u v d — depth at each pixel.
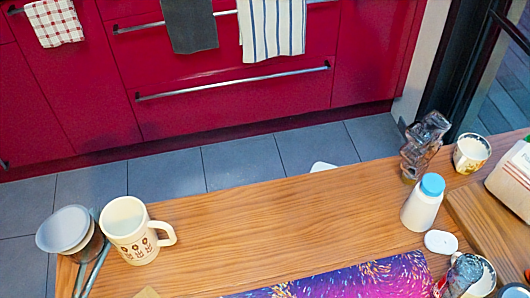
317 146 1.808
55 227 0.632
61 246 0.607
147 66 1.372
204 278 0.647
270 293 0.627
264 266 0.658
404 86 1.724
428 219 0.658
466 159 0.711
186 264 0.663
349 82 1.637
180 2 1.163
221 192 0.752
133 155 1.770
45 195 1.676
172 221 0.715
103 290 0.634
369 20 1.420
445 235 0.666
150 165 1.766
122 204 0.632
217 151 1.806
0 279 1.424
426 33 1.465
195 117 1.604
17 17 1.114
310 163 1.749
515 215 0.667
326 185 0.755
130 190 1.685
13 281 1.421
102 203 1.647
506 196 0.651
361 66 1.584
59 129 1.489
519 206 0.635
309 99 1.664
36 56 1.233
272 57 1.461
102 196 1.669
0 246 1.517
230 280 0.644
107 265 0.662
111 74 1.361
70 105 1.418
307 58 1.499
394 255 0.660
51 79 1.314
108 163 1.780
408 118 1.754
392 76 1.661
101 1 1.153
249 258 0.667
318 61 1.520
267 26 1.305
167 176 1.727
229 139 1.827
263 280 0.642
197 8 1.194
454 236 0.666
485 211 0.676
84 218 0.634
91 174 1.743
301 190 0.749
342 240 0.683
